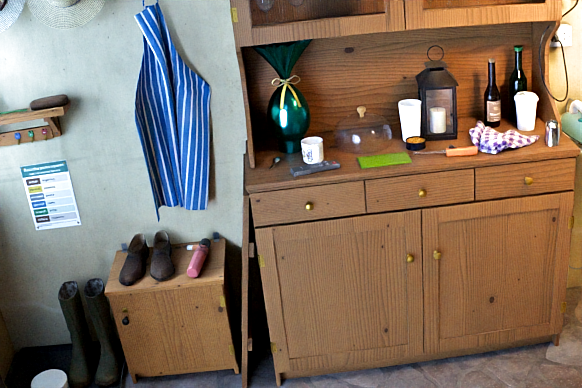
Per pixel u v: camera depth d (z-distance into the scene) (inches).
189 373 122.40
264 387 117.52
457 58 112.25
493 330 115.33
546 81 108.60
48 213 118.92
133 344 116.10
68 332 129.72
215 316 114.82
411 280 109.47
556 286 112.25
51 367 126.02
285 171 103.47
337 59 111.03
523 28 110.69
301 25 97.35
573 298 130.55
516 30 110.78
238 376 120.59
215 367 122.18
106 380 119.34
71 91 110.27
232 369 122.39
